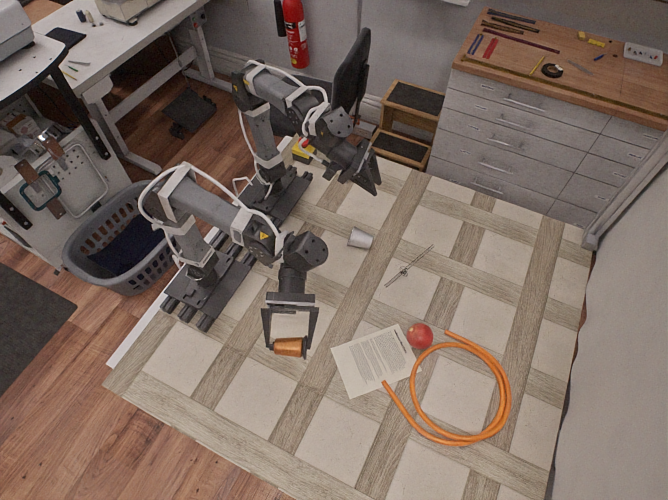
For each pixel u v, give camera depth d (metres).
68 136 1.897
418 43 2.295
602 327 1.088
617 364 0.932
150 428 1.808
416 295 1.281
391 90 2.414
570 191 1.982
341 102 1.861
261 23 2.654
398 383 1.139
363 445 1.055
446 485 1.007
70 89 1.742
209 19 2.814
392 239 1.391
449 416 1.093
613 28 1.828
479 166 2.114
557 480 0.996
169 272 2.224
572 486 0.915
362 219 1.434
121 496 1.667
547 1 1.850
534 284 1.303
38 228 1.922
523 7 1.928
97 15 2.146
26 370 1.937
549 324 1.232
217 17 2.771
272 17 2.583
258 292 1.284
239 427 1.076
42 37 1.662
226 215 0.868
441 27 2.171
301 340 0.885
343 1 2.300
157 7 2.185
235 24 2.750
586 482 0.864
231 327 1.223
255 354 1.180
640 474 0.704
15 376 1.919
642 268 1.011
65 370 1.939
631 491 0.713
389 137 2.490
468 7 2.037
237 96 1.121
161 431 1.802
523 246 1.379
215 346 1.192
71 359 1.968
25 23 1.543
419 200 1.480
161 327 1.221
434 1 2.087
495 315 1.247
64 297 2.141
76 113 1.823
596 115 1.655
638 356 0.861
